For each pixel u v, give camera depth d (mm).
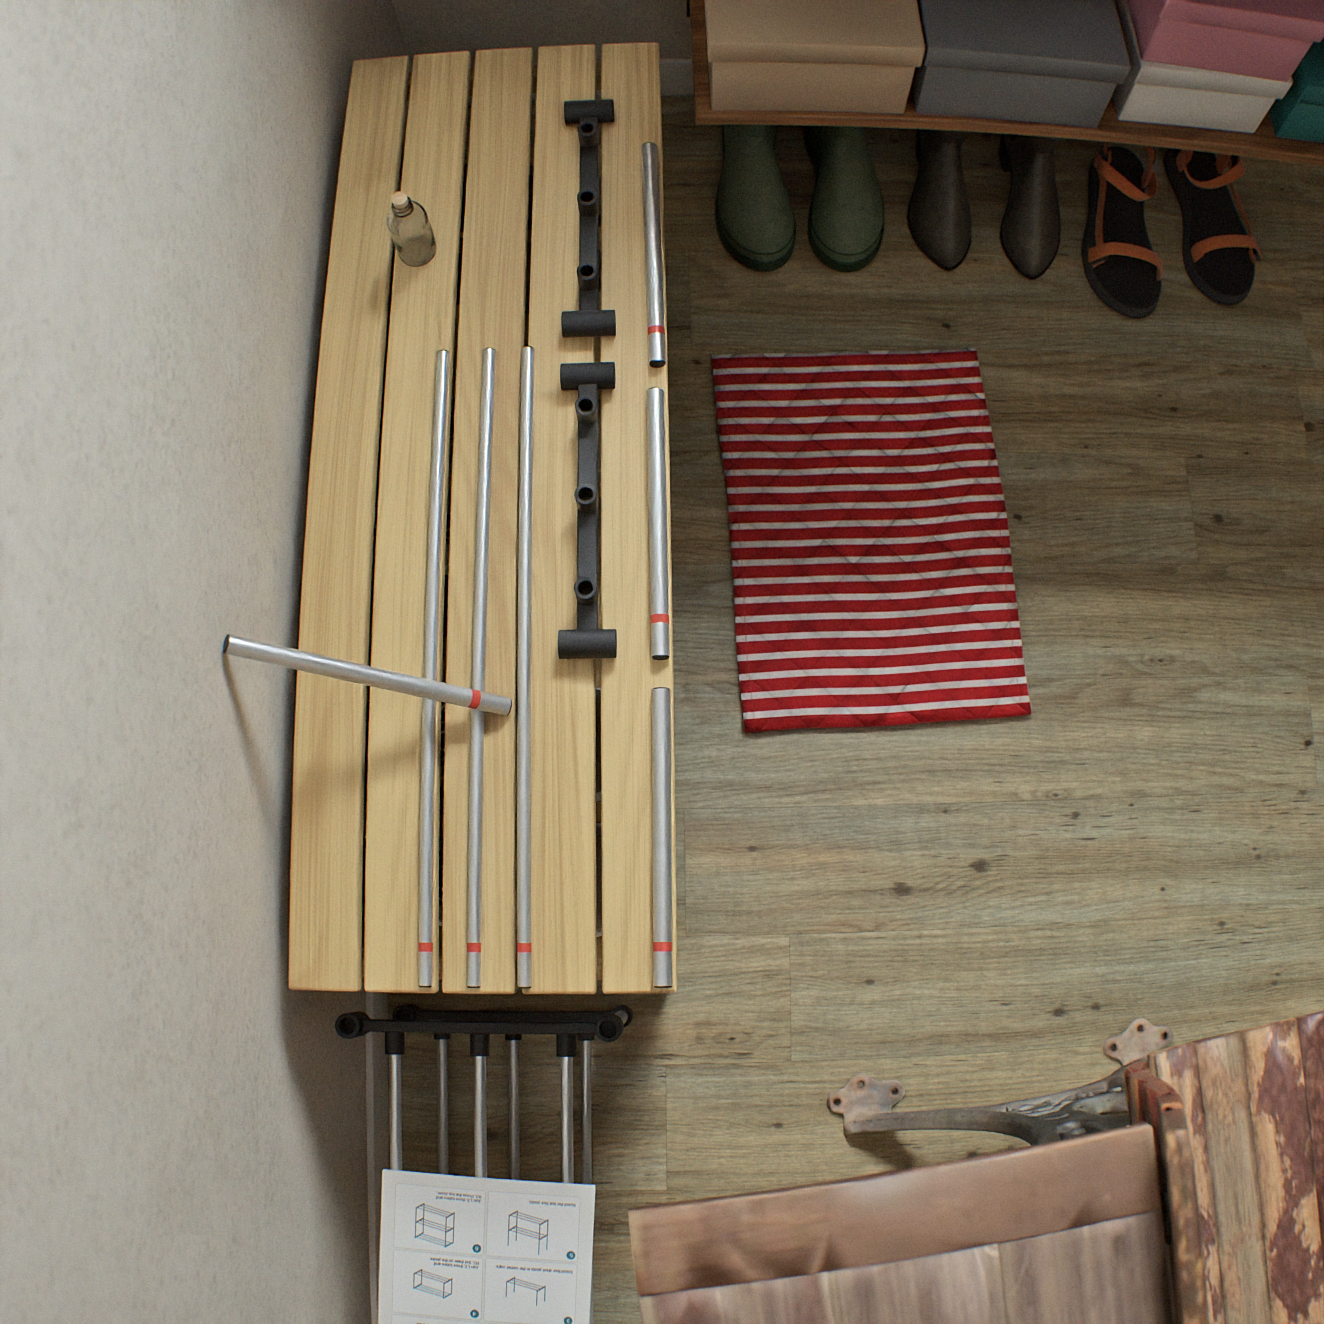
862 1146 1474
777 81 1260
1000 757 1564
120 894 795
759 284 1704
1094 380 1663
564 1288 1179
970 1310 786
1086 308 1686
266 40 1050
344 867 1107
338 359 1206
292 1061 1155
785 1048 1502
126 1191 764
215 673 990
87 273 733
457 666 1140
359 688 1139
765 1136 1481
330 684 1140
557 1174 1479
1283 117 1269
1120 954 1509
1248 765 1550
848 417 1650
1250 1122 1116
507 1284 1181
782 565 1611
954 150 1616
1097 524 1621
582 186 1216
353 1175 1349
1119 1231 783
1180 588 1600
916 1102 1483
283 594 1175
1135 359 1668
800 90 1274
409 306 1215
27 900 666
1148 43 1171
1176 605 1596
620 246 1221
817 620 1599
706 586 1619
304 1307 1127
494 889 1099
